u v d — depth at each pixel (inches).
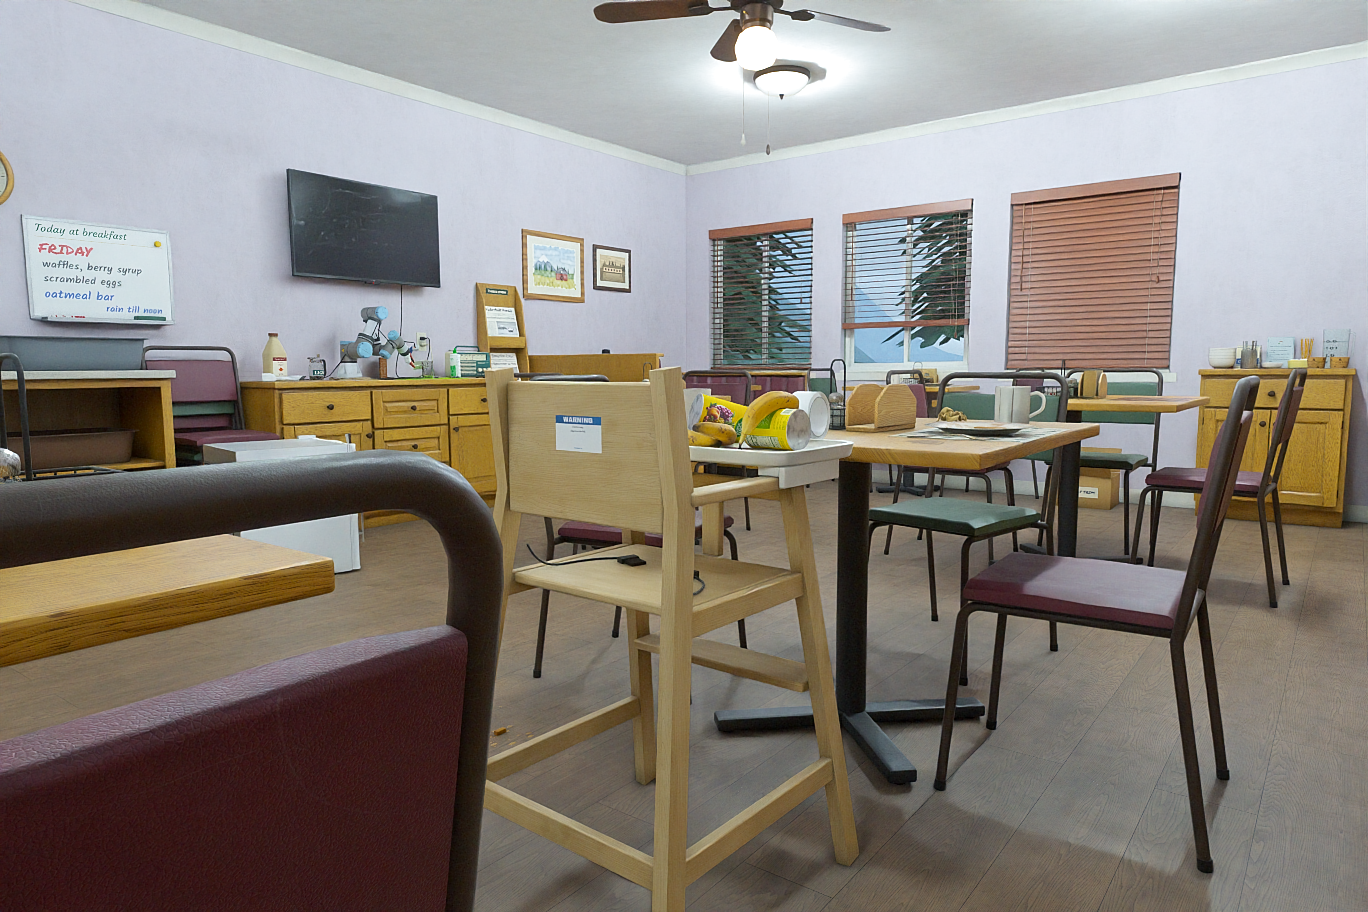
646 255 284.52
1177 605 64.74
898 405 80.04
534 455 55.92
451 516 12.81
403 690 12.56
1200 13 170.45
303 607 130.55
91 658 108.50
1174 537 179.26
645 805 71.25
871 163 257.42
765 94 218.01
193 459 156.26
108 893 9.80
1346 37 184.34
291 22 171.71
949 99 223.43
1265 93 199.39
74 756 9.30
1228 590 137.63
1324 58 191.96
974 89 215.51
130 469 164.40
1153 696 94.14
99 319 159.03
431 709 13.09
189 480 9.76
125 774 9.65
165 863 10.25
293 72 188.16
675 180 294.20
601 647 111.08
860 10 166.97
